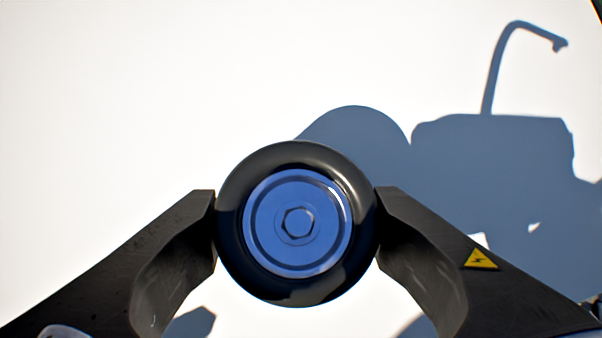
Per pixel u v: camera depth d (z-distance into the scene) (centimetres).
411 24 18.0
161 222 10.0
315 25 17.4
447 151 16.6
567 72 18.8
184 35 16.7
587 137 17.9
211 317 14.1
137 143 15.3
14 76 15.4
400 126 16.7
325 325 14.5
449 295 8.3
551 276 15.8
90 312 6.3
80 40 16.2
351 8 17.8
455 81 17.5
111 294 6.9
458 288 7.7
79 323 5.9
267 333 14.2
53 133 15.0
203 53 16.5
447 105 17.2
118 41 16.3
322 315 14.6
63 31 16.2
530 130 17.5
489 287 7.3
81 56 16.0
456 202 16.1
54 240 14.0
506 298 6.8
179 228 9.7
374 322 14.7
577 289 15.8
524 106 17.7
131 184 14.9
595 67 19.3
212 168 15.4
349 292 14.9
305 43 17.1
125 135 15.4
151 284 8.3
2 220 13.8
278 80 16.6
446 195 16.2
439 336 8.6
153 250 8.7
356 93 16.8
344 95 16.7
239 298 14.4
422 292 9.7
